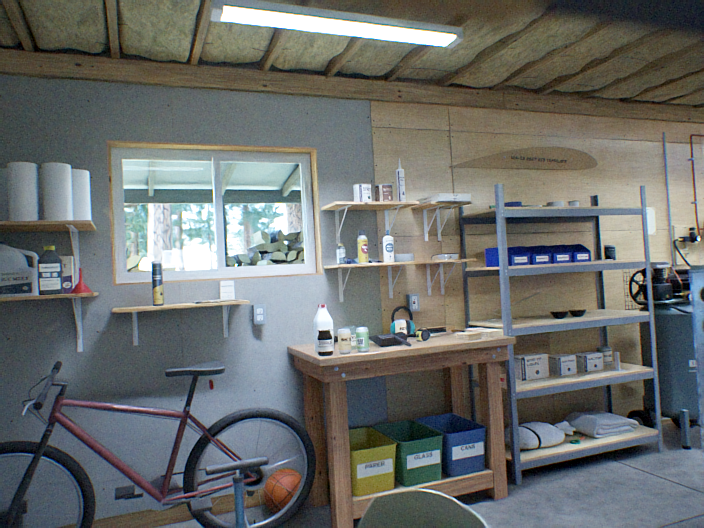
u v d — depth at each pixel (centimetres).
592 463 356.1
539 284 395.9
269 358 322.9
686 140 457.3
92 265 291.3
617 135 430.0
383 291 351.4
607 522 274.4
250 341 319.4
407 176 361.6
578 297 408.2
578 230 411.3
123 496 263.3
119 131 299.4
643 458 360.1
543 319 360.7
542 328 340.0
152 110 306.0
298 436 283.0
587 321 353.0
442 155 372.0
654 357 371.9
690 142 454.1
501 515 288.5
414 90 362.0
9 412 274.6
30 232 281.7
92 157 293.9
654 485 316.2
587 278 412.2
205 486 306.5
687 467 340.6
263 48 299.9
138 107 303.5
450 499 125.5
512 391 329.3
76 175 276.1
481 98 380.7
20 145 282.0
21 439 275.9
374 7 26.8
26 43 273.6
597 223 415.4
